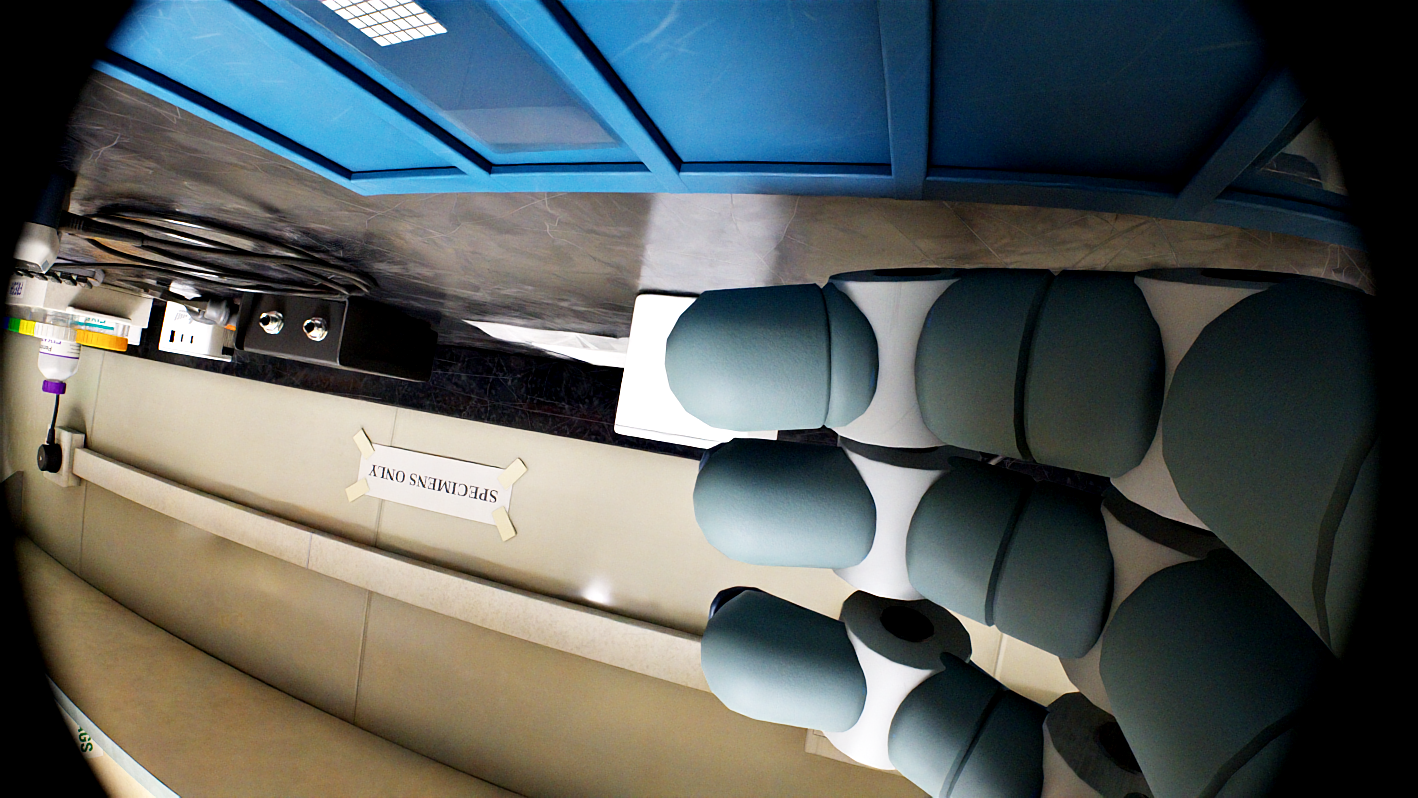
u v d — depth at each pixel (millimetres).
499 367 575
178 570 707
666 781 522
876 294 83
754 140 89
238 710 579
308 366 641
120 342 518
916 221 117
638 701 534
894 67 62
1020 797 85
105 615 689
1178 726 56
